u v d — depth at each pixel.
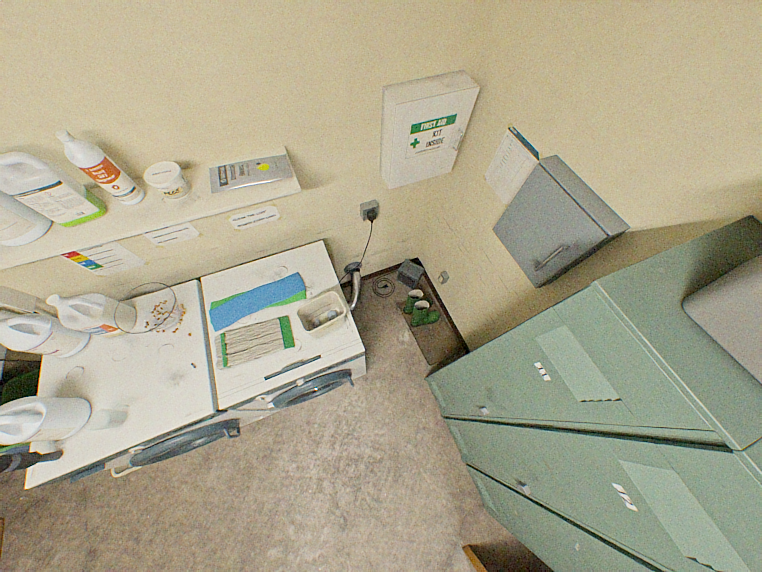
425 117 1.094
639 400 0.505
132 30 0.694
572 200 0.873
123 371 1.193
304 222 1.543
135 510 1.747
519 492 1.174
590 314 0.539
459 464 1.910
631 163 0.762
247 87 0.889
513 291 1.422
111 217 0.915
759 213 0.584
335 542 1.705
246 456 1.892
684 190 0.680
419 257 2.527
